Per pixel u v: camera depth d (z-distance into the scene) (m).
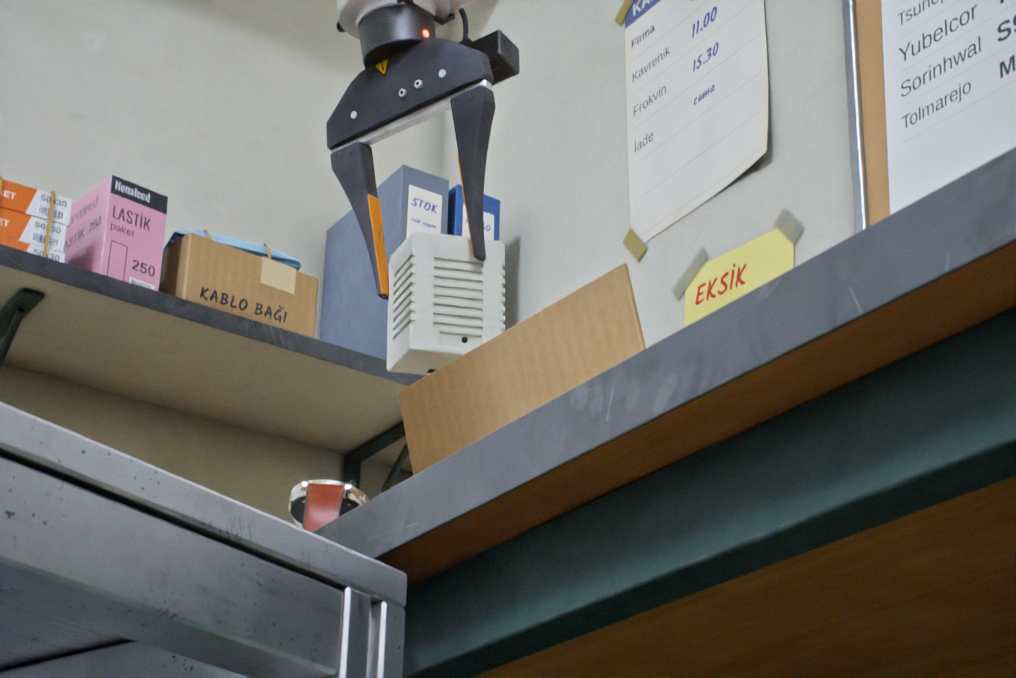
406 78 1.375
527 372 0.996
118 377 1.804
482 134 1.335
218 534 0.717
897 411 0.624
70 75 1.938
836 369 0.640
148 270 1.724
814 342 0.620
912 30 1.517
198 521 0.708
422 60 1.370
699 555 0.693
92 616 0.688
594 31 1.979
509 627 0.790
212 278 1.762
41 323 1.697
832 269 0.617
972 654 0.952
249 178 2.028
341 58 2.164
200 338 1.718
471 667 0.834
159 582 0.686
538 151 2.015
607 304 0.945
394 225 1.895
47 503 0.651
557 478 0.742
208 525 0.712
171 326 1.696
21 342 1.736
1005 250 0.559
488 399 1.023
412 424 1.080
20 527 0.639
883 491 0.621
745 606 0.891
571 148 1.957
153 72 2.001
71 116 1.922
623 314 0.936
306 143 2.091
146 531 0.686
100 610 0.681
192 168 1.988
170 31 2.033
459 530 0.802
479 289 1.315
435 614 0.845
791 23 1.684
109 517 0.673
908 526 0.782
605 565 0.743
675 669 0.996
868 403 0.637
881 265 0.597
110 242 1.706
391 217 1.906
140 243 1.728
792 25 1.682
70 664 0.866
